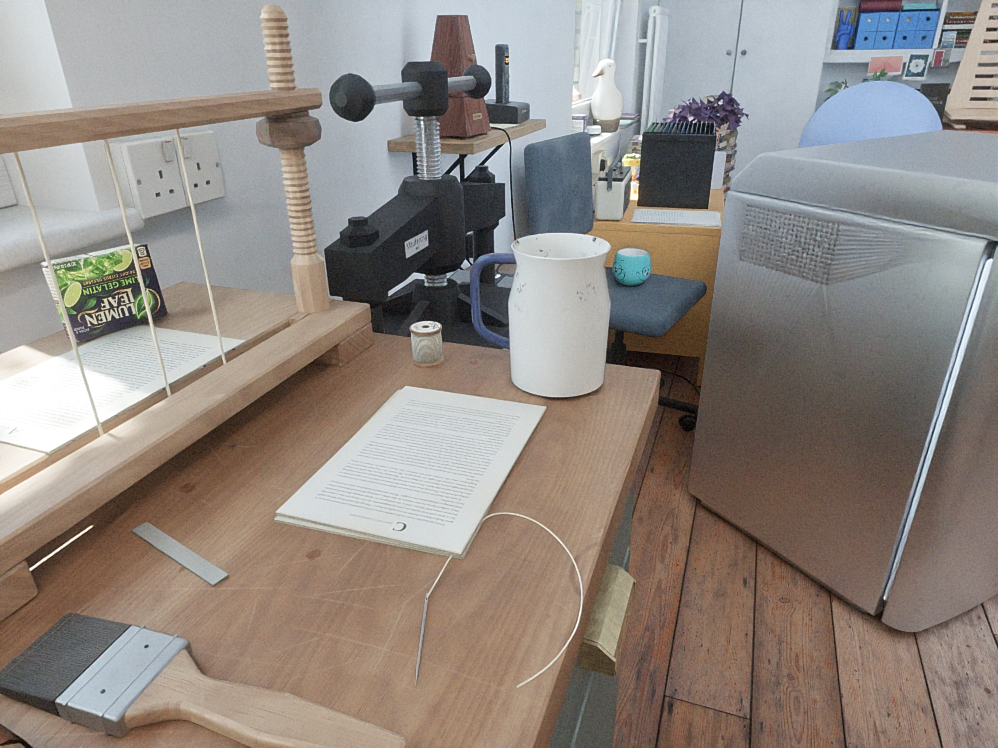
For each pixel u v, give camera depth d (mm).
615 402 603
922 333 1268
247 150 1007
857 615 1560
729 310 1649
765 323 1567
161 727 319
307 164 1146
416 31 1433
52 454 455
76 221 748
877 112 2228
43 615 384
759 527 1733
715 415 1772
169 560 424
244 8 962
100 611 386
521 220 2272
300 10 1075
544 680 340
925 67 3967
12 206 827
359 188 1308
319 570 414
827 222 1378
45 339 635
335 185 1231
